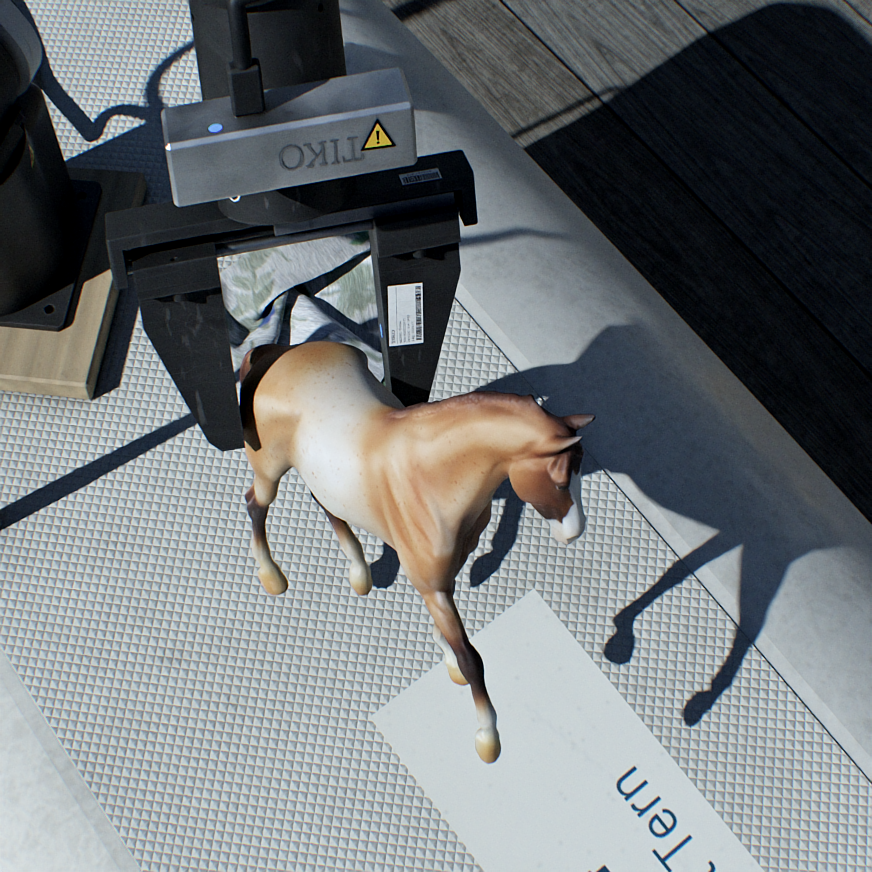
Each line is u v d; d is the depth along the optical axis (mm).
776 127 1816
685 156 1802
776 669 855
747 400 986
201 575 892
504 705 850
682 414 935
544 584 881
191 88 1048
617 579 881
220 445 757
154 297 716
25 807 840
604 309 977
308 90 650
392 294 741
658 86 1849
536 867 811
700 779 828
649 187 1785
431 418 695
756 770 829
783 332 1695
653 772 830
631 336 969
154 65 1058
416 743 843
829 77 1847
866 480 1613
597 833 817
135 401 943
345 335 941
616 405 935
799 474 951
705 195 1777
